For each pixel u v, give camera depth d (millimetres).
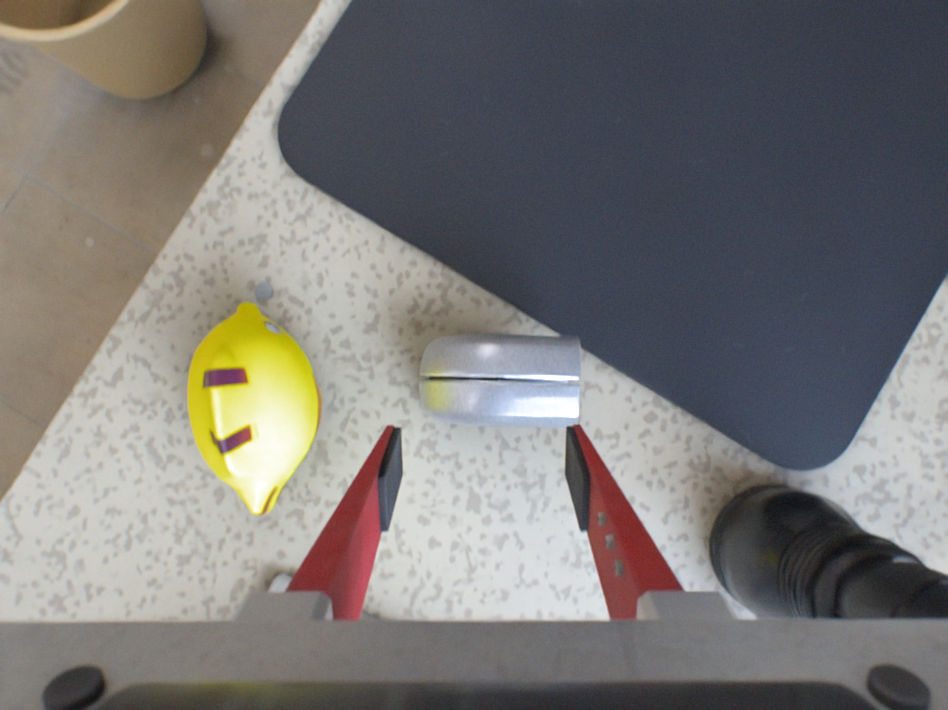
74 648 81
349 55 292
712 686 58
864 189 289
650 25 293
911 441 288
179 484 286
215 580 284
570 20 293
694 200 289
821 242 288
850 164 290
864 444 288
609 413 288
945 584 174
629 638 82
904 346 286
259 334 245
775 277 287
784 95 292
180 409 288
